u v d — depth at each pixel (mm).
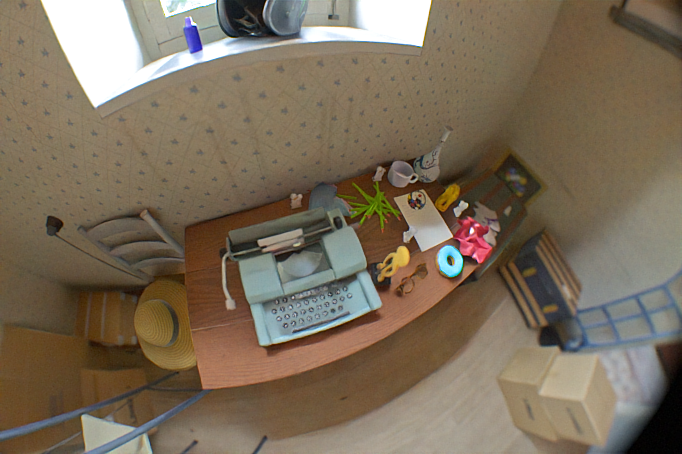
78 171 289
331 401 577
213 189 512
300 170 577
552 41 358
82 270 576
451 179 1290
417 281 409
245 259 408
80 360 394
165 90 282
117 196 394
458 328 720
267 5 304
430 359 642
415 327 801
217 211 590
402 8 355
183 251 553
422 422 378
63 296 570
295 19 368
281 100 388
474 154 1120
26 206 235
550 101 537
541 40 389
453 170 1146
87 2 148
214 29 495
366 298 375
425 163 581
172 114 320
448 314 801
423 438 300
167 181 432
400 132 600
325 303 366
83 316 537
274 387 649
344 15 577
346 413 515
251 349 331
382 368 673
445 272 386
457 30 336
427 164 575
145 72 331
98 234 418
